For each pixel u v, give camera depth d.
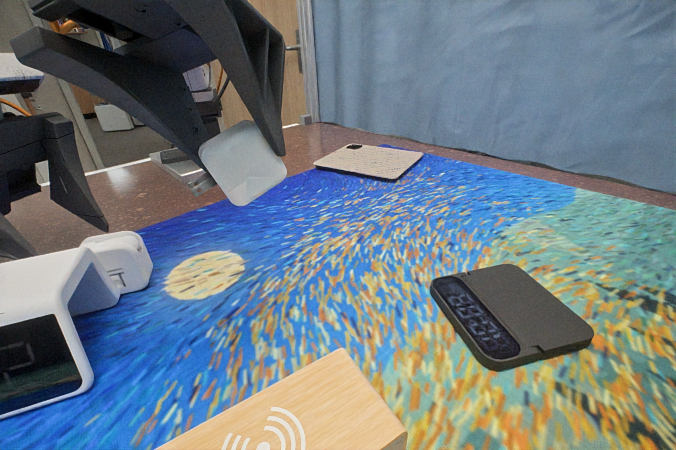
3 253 0.293
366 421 0.186
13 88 0.283
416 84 0.732
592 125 0.524
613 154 0.527
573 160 0.560
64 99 2.573
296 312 0.303
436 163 0.633
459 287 0.307
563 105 0.551
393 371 0.245
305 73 0.932
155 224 0.468
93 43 5.832
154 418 0.222
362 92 0.857
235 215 0.480
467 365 0.246
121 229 0.462
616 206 0.450
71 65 0.158
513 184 0.530
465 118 0.679
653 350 0.250
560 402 0.219
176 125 0.212
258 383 0.241
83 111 5.627
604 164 0.540
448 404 0.221
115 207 0.527
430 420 0.212
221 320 0.298
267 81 0.221
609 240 0.380
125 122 4.721
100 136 4.528
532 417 0.211
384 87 0.792
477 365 0.246
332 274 0.349
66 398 0.235
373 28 0.747
